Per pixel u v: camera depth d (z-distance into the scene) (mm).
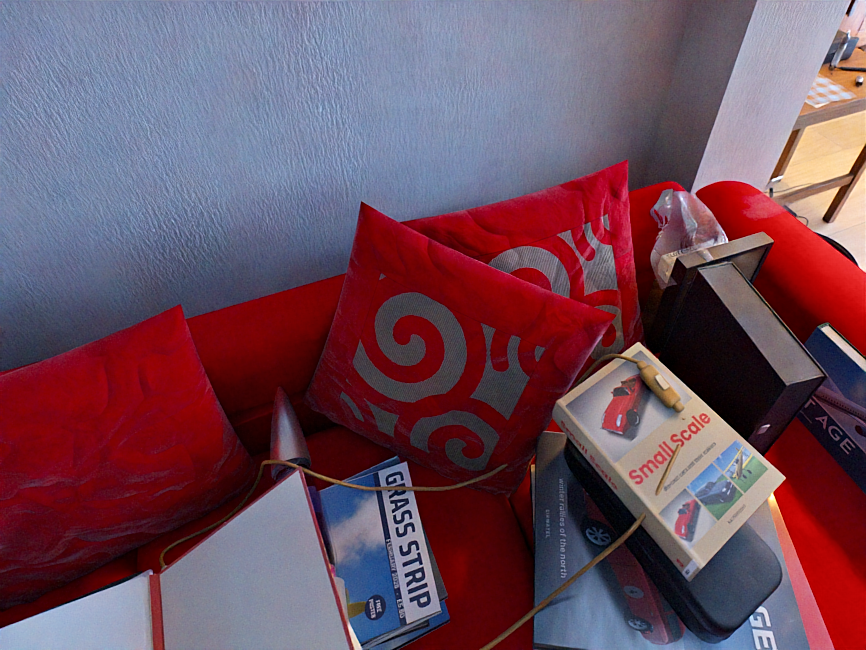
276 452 842
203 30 910
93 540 809
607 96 1364
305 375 1007
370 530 814
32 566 786
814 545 889
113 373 758
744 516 634
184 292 1227
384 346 869
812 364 825
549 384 834
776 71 1284
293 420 892
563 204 971
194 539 893
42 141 918
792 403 850
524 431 864
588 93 1333
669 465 674
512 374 831
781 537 799
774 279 1100
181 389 810
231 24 921
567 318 815
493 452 885
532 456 917
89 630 627
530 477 929
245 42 948
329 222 1265
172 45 905
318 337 958
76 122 921
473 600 830
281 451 840
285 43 975
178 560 703
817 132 2597
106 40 864
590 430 714
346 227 1295
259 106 1028
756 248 1040
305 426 1104
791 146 2175
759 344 850
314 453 1000
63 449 741
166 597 677
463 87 1180
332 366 933
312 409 999
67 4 815
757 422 866
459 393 853
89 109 916
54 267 1067
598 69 1298
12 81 849
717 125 1323
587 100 1346
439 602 765
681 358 1060
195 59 933
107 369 755
